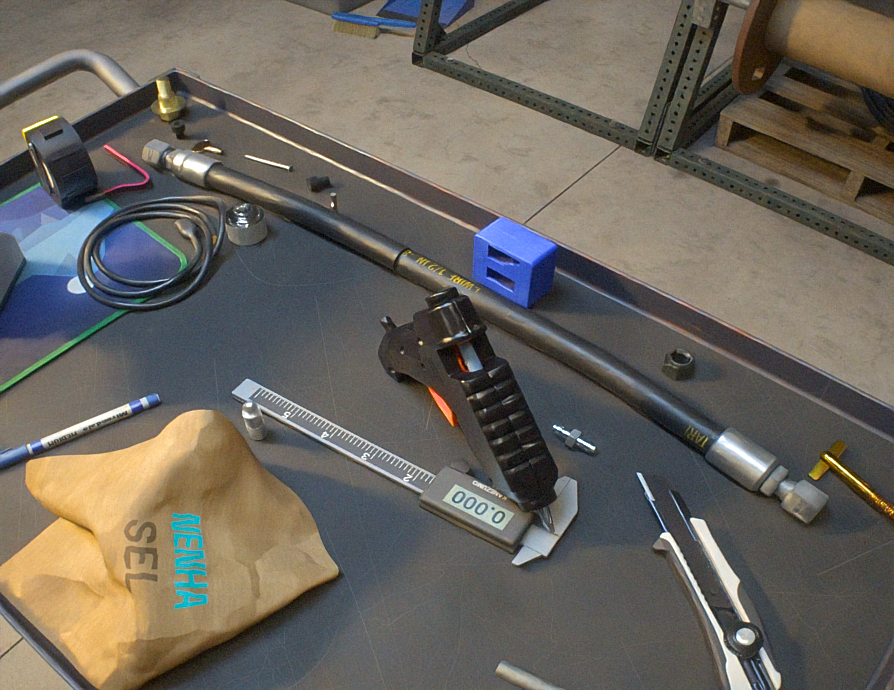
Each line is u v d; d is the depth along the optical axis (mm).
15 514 509
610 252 1914
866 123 2113
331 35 2594
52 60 785
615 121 2183
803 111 2352
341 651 457
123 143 783
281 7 2736
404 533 510
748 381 593
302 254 676
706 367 602
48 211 709
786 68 2323
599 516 519
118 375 589
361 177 747
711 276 1867
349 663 453
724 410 576
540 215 1997
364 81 2400
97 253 665
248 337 616
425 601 479
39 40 2623
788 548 503
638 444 556
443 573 492
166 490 445
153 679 441
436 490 514
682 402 554
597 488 533
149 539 431
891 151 2233
